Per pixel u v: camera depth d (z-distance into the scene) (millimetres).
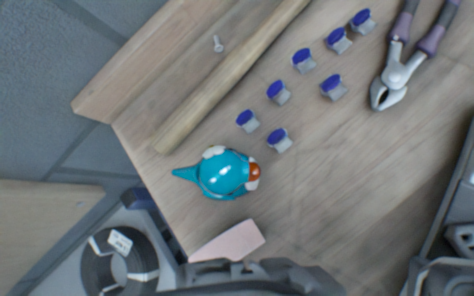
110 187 542
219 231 292
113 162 479
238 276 105
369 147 256
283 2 288
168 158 328
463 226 170
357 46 275
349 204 254
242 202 289
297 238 265
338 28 265
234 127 306
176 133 305
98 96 315
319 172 268
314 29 293
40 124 316
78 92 317
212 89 297
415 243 230
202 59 335
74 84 305
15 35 221
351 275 243
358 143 260
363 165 256
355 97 268
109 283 581
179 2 285
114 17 272
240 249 220
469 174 194
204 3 302
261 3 320
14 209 365
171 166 325
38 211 407
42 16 225
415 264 152
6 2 195
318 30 292
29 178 373
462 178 204
